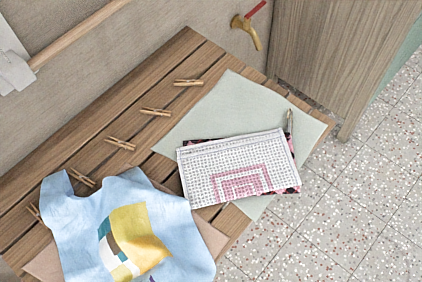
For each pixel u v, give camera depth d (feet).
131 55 3.131
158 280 2.226
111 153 2.870
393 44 3.808
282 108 3.017
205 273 2.410
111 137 2.892
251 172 2.717
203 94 3.100
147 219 2.520
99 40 2.762
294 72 5.208
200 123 2.970
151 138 2.918
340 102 4.989
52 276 2.453
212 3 3.586
